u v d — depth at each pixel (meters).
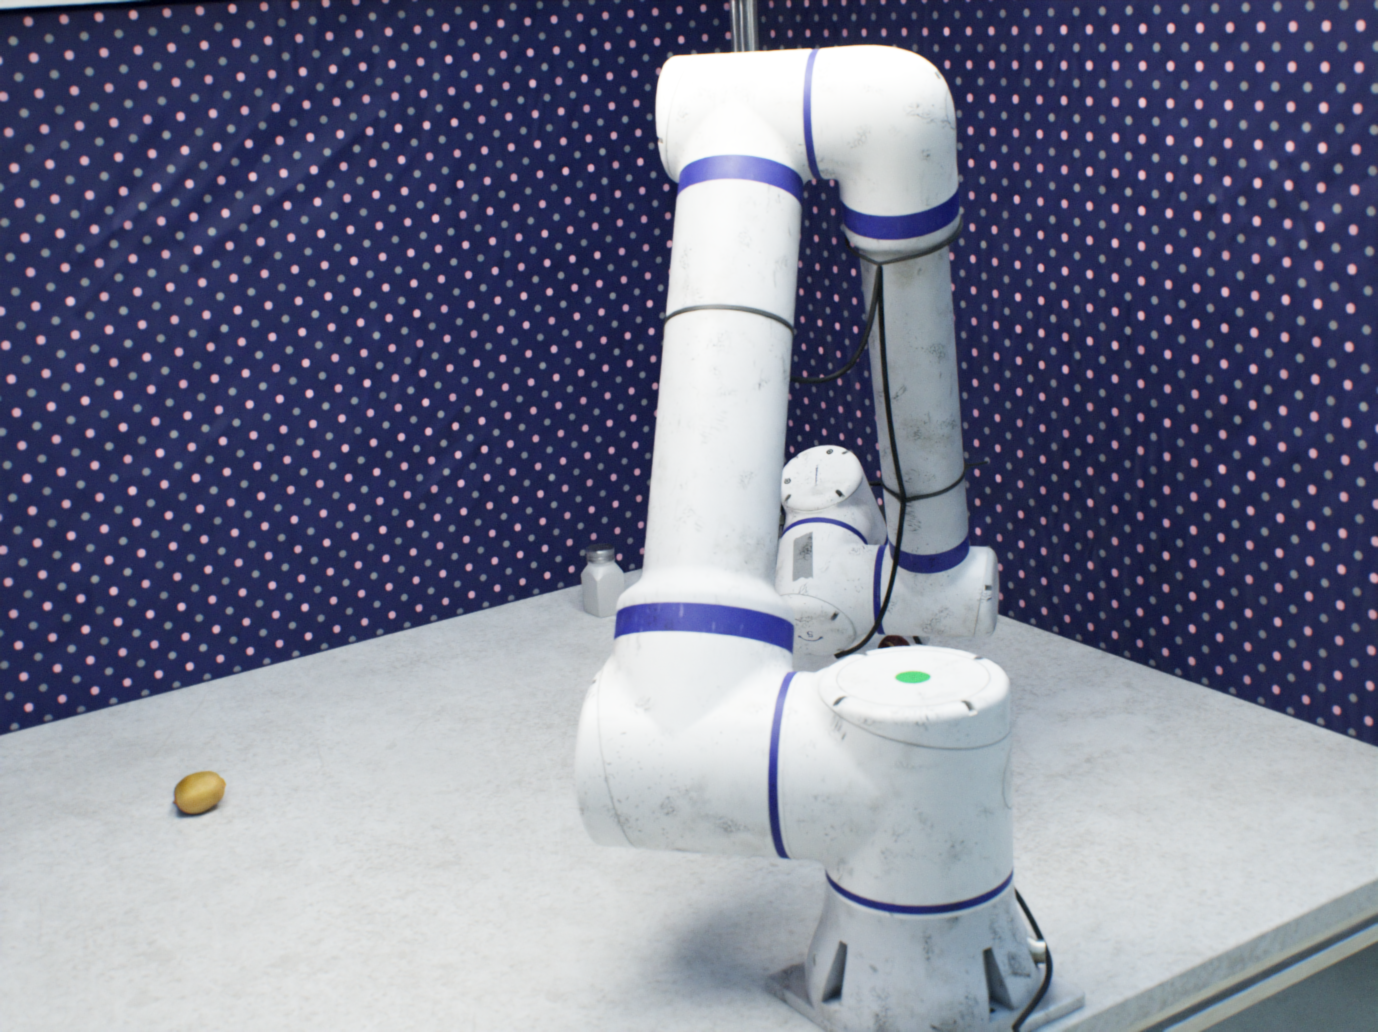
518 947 1.741
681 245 1.706
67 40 2.220
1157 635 2.299
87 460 2.326
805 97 1.700
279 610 2.508
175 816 2.067
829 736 1.507
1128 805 1.952
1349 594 2.046
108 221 2.286
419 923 1.797
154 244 2.323
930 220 1.747
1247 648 2.183
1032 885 1.798
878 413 1.911
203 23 2.306
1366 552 2.017
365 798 2.083
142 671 2.417
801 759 1.507
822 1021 1.574
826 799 1.501
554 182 2.621
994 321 2.432
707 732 1.533
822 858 1.547
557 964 1.707
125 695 2.410
